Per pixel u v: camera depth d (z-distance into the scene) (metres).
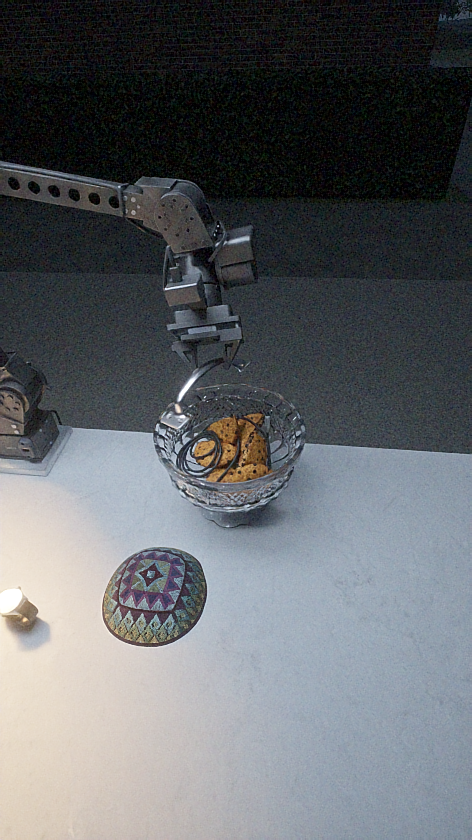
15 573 0.735
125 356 2.865
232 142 5.221
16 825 0.497
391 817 0.495
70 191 0.603
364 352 2.835
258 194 5.627
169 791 0.517
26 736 0.561
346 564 0.734
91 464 0.921
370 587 0.702
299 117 4.971
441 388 2.532
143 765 0.536
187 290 0.525
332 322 3.139
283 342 2.950
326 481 0.871
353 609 0.676
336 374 2.660
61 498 0.854
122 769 0.534
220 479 0.742
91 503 0.843
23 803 0.512
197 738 0.556
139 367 2.766
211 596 0.697
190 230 0.577
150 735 0.559
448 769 0.526
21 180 0.572
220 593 0.701
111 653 0.636
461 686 0.593
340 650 0.632
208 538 0.778
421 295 3.427
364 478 0.874
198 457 0.767
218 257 0.601
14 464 0.901
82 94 5.061
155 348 2.931
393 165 5.180
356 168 5.250
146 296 3.526
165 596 0.648
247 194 5.568
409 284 3.581
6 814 0.505
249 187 5.492
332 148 5.122
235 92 4.895
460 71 4.688
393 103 4.803
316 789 0.515
